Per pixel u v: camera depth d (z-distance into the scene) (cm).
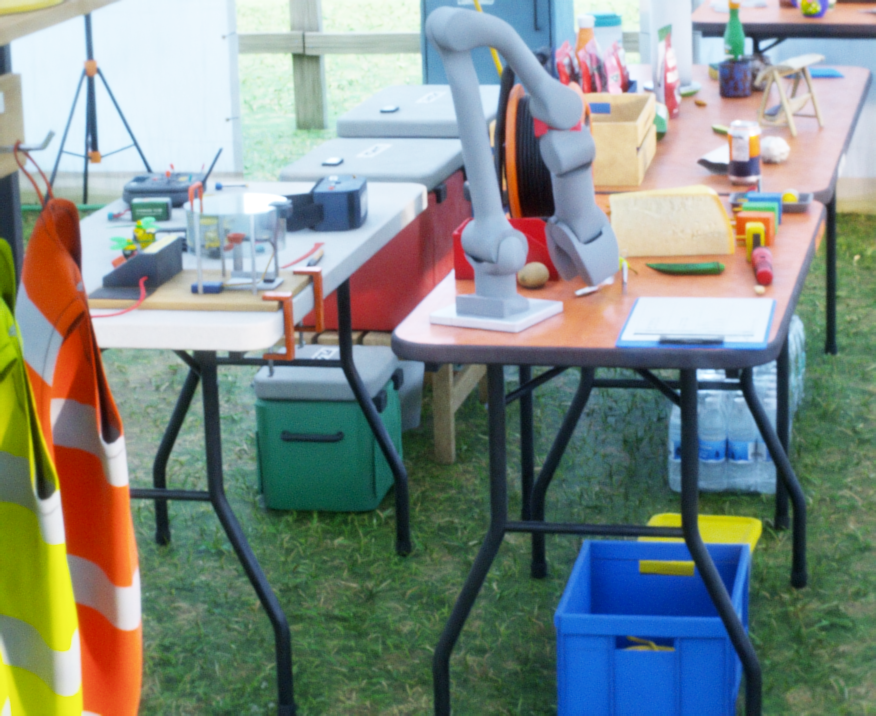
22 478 250.7
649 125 543.1
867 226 840.2
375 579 519.4
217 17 894.1
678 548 465.8
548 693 456.8
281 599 505.7
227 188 531.9
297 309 433.3
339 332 524.0
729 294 425.1
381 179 583.1
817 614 490.6
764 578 509.0
